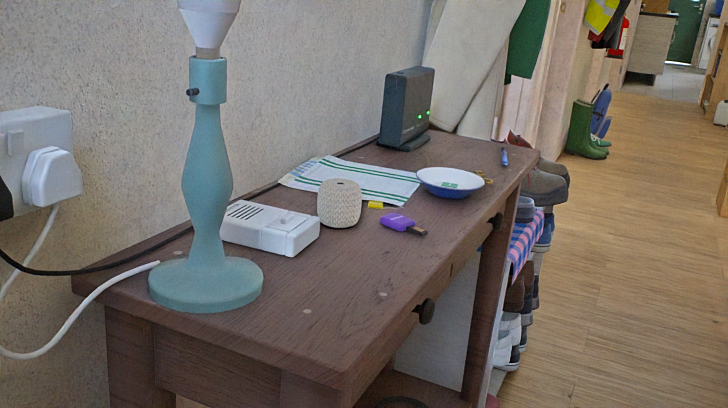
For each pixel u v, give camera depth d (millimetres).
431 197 996
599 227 3275
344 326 617
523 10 1824
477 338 1447
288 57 1008
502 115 3150
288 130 1058
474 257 1529
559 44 4149
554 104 4263
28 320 660
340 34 1152
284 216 774
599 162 4513
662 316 2424
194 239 644
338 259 756
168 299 617
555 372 2011
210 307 617
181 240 768
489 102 1520
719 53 6825
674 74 10066
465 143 1341
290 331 600
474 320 1437
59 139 598
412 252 794
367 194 977
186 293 619
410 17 1443
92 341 751
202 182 608
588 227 3261
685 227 3388
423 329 1642
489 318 1420
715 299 2602
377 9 1272
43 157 566
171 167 811
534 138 3384
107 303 653
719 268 2908
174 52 770
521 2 1433
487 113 1525
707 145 5351
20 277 639
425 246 815
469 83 1455
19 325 651
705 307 2526
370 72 1308
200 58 583
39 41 601
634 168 4441
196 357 677
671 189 4035
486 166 1189
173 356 692
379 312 648
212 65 579
